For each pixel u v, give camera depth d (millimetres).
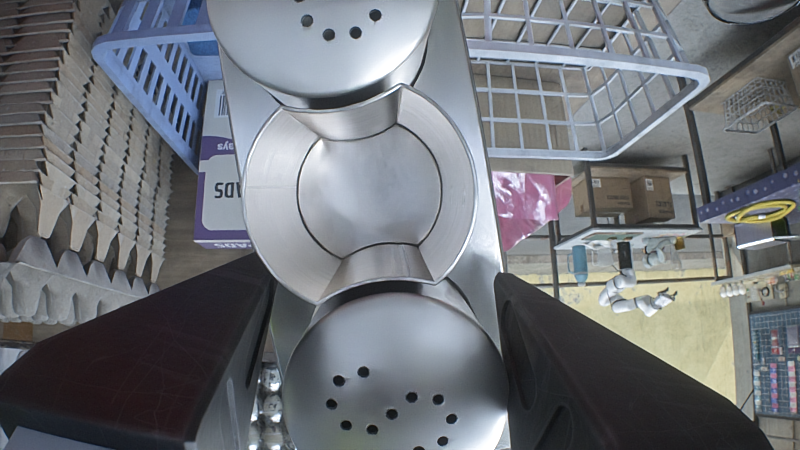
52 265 310
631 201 3218
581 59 330
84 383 50
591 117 2660
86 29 335
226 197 516
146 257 507
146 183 501
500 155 515
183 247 598
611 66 336
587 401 60
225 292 80
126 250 450
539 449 72
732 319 3865
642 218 3232
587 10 433
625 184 3244
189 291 79
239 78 120
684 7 1646
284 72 83
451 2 118
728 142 2924
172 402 50
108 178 404
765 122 2583
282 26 81
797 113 2423
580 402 61
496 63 527
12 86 295
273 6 80
